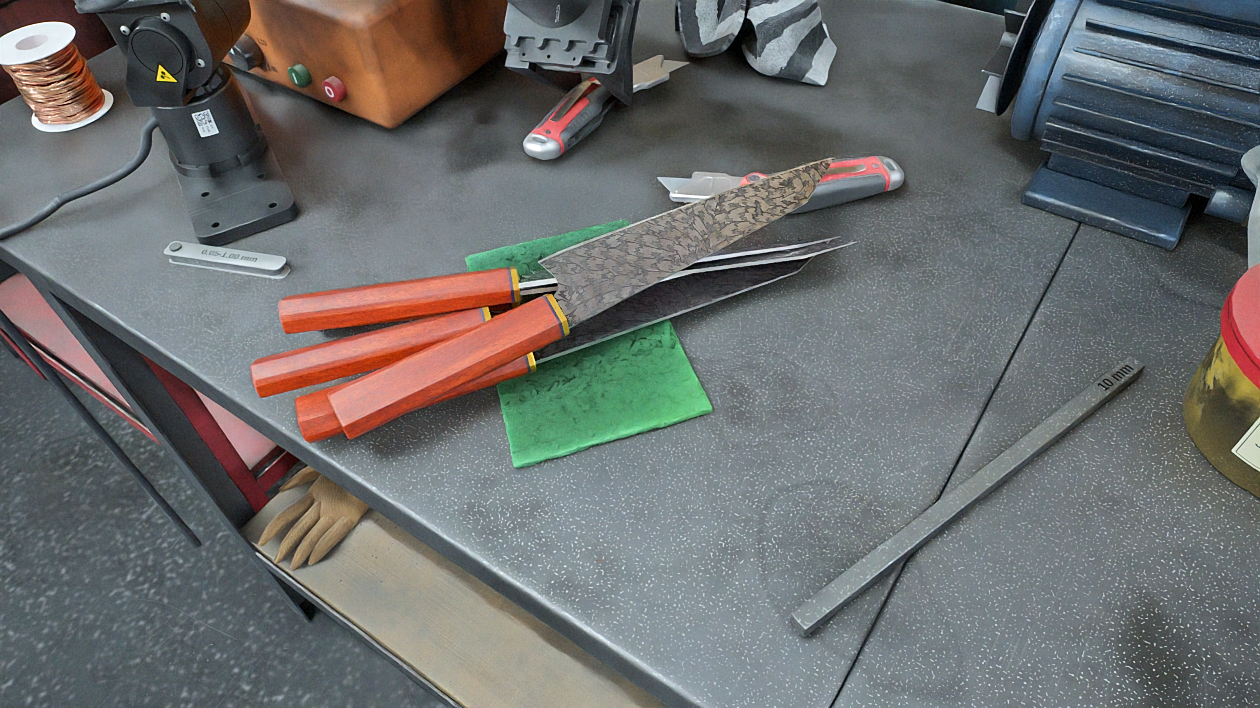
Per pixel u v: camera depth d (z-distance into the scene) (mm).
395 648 1032
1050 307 513
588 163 635
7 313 1510
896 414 467
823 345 503
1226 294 511
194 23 539
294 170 651
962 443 453
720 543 422
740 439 462
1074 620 386
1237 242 540
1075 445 447
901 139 632
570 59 585
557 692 986
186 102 580
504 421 475
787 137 642
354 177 641
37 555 1422
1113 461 440
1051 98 535
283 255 586
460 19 670
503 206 607
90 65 777
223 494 1109
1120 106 515
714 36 714
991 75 587
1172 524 414
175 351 531
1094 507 423
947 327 507
